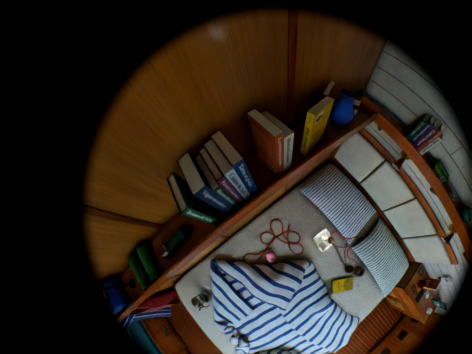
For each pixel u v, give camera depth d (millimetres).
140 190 249
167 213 388
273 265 992
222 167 261
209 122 268
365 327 1290
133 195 239
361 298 916
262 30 143
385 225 1000
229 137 350
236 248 1066
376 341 1198
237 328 860
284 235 1080
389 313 1310
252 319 884
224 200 332
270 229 1097
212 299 946
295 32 168
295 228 1092
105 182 157
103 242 217
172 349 981
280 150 319
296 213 1125
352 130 452
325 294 882
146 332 876
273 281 871
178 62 122
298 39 190
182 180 294
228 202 346
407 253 1001
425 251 742
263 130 281
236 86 233
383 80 426
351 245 1042
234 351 811
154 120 171
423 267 850
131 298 329
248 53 178
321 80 353
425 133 358
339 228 1012
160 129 194
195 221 415
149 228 360
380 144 718
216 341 840
